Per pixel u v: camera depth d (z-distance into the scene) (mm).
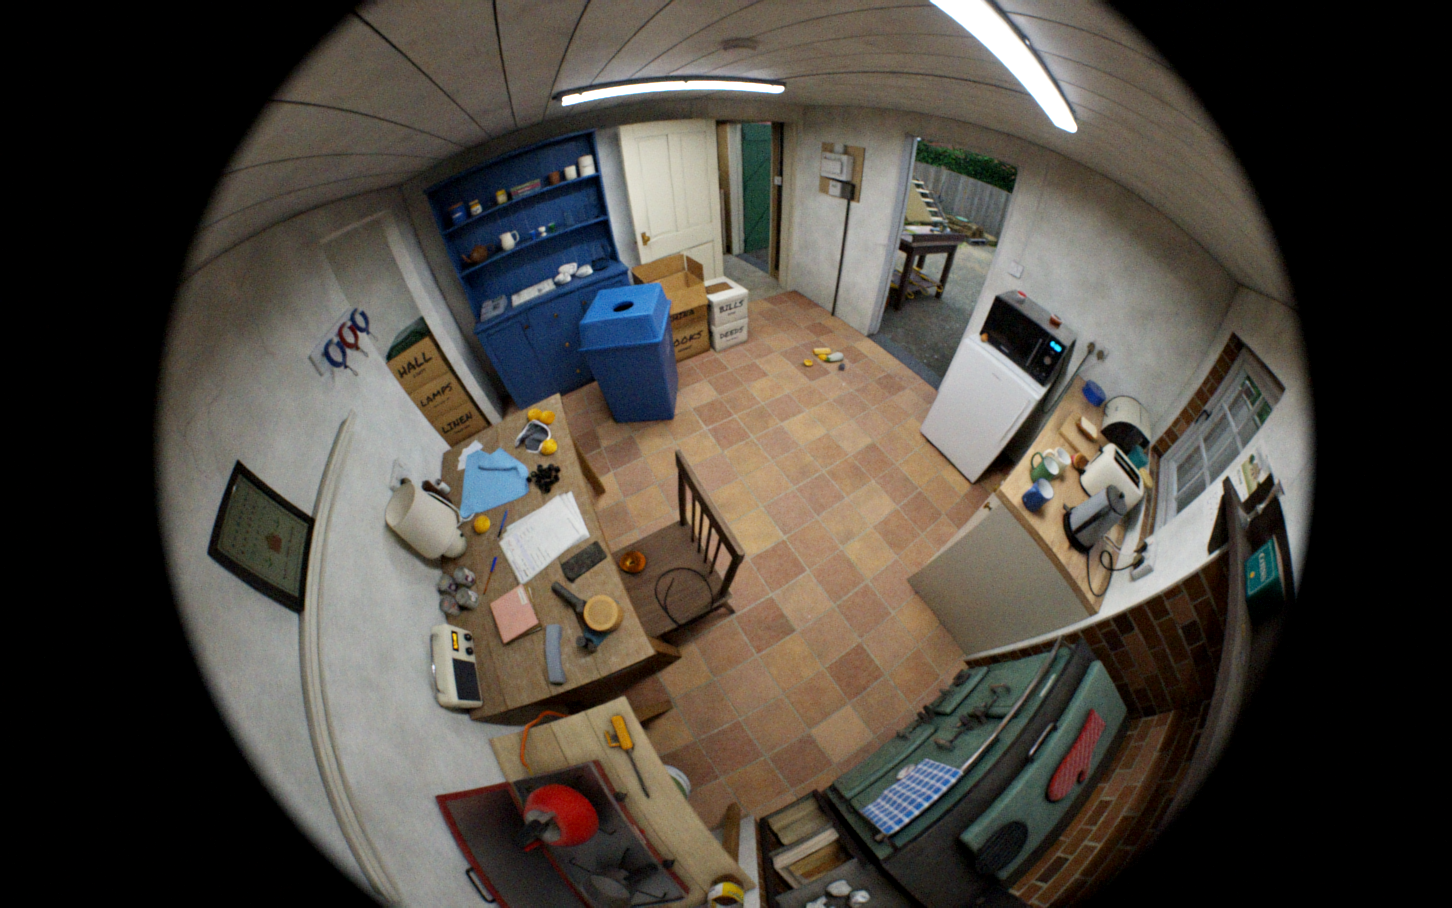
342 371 604
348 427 554
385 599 547
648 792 561
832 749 1073
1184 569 254
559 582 913
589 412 2441
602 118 1470
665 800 548
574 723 680
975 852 216
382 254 1192
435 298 1567
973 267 4676
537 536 1005
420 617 666
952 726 796
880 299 2690
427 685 521
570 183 1727
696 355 2810
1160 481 688
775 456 2130
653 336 1770
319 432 459
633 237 2317
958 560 1176
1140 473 662
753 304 3373
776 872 497
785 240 3144
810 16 303
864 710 1181
